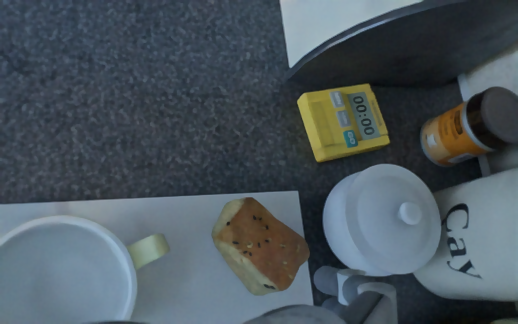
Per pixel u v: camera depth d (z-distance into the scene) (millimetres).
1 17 369
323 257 394
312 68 409
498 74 465
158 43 407
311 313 110
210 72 414
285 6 442
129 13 407
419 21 347
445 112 448
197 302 347
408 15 337
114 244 288
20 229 272
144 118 382
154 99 389
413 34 366
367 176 355
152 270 344
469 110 403
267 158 406
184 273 351
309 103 414
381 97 468
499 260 318
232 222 339
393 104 471
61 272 318
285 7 442
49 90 364
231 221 339
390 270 337
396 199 348
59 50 376
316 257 392
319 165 421
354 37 361
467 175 473
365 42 371
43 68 368
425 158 462
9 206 327
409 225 344
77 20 389
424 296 414
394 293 146
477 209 339
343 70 421
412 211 329
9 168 337
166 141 381
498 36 386
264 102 423
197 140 390
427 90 491
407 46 386
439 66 435
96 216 343
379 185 352
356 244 335
